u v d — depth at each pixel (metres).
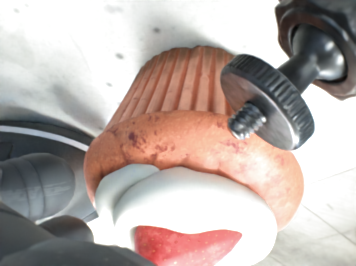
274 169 0.142
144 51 0.176
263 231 0.141
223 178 0.138
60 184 0.138
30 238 0.052
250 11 0.157
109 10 0.164
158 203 0.134
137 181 0.141
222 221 0.133
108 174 0.149
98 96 0.200
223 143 0.135
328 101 0.185
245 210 0.135
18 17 0.171
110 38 0.174
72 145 0.208
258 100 0.100
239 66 0.099
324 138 0.202
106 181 0.148
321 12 0.100
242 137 0.103
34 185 0.133
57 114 0.213
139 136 0.138
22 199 0.130
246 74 0.097
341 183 1.763
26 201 0.131
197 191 0.133
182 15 0.161
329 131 0.198
